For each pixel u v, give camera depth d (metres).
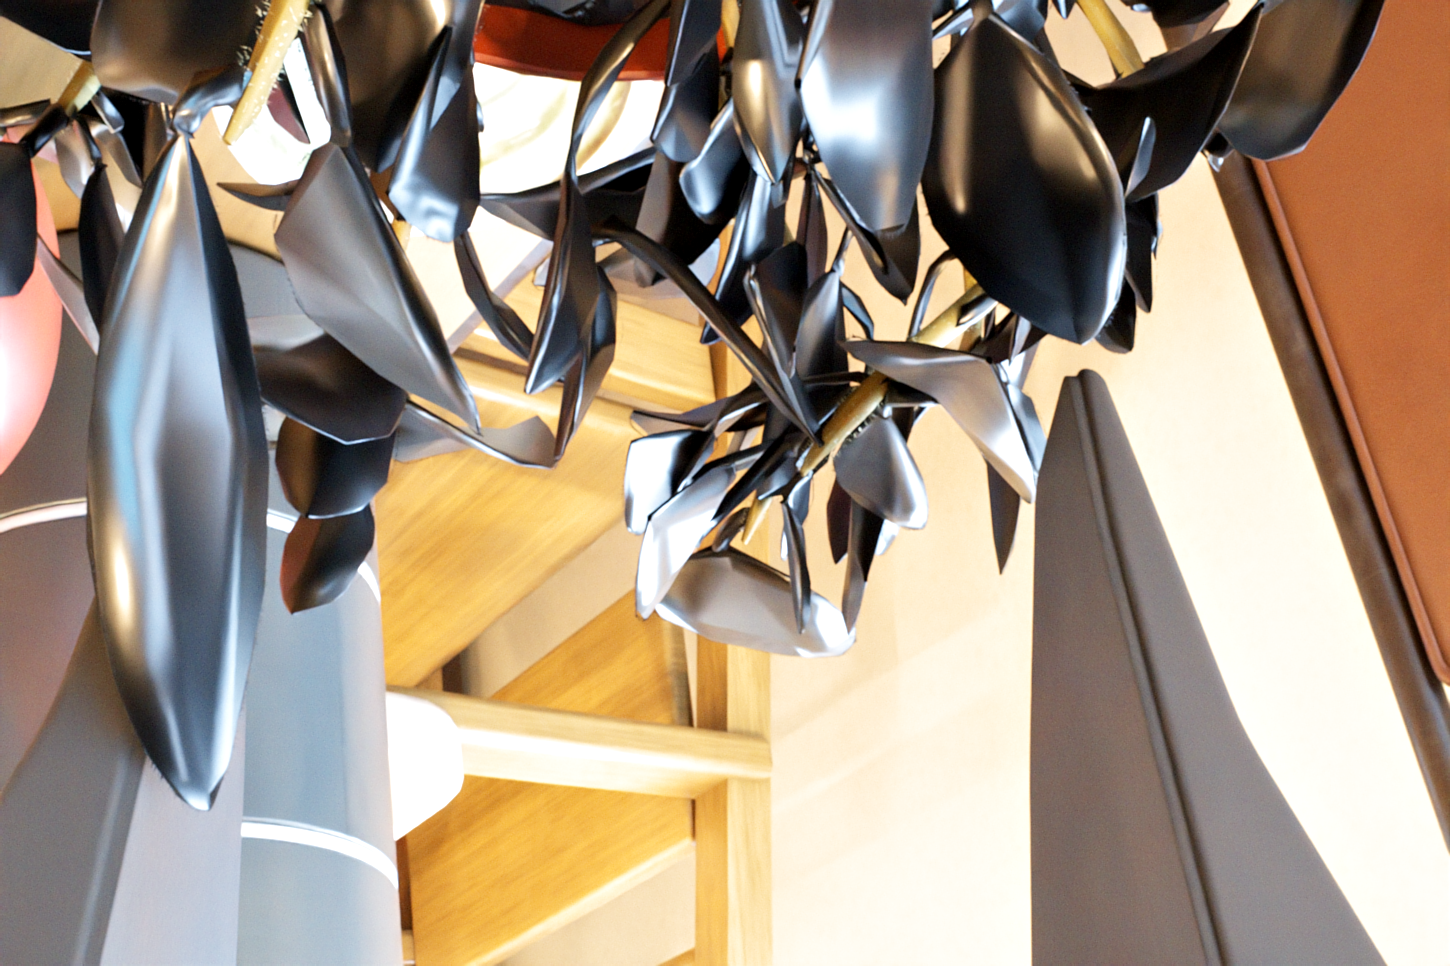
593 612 1.359
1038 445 0.233
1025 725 1.013
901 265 0.141
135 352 0.101
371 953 0.409
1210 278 0.952
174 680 0.107
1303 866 0.109
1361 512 0.667
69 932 0.099
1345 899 0.108
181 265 0.104
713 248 0.245
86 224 0.163
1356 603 0.859
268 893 0.386
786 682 1.177
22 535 0.396
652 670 0.989
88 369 0.410
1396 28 0.642
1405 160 0.642
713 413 0.198
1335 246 0.666
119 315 0.099
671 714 0.971
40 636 0.388
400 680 1.221
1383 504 0.658
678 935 1.231
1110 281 0.135
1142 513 0.124
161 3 0.116
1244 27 0.153
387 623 1.137
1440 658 0.646
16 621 0.390
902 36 0.109
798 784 1.155
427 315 0.117
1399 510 0.654
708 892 0.922
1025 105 0.131
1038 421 0.231
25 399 0.339
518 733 0.836
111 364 0.099
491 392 0.921
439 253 0.460
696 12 0.150
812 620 0.222
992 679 1.037
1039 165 0.134
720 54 0.234
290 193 0.207
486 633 1.475
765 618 0.232
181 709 0.107
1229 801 0.111
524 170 0.404
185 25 0.118
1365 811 0.841
